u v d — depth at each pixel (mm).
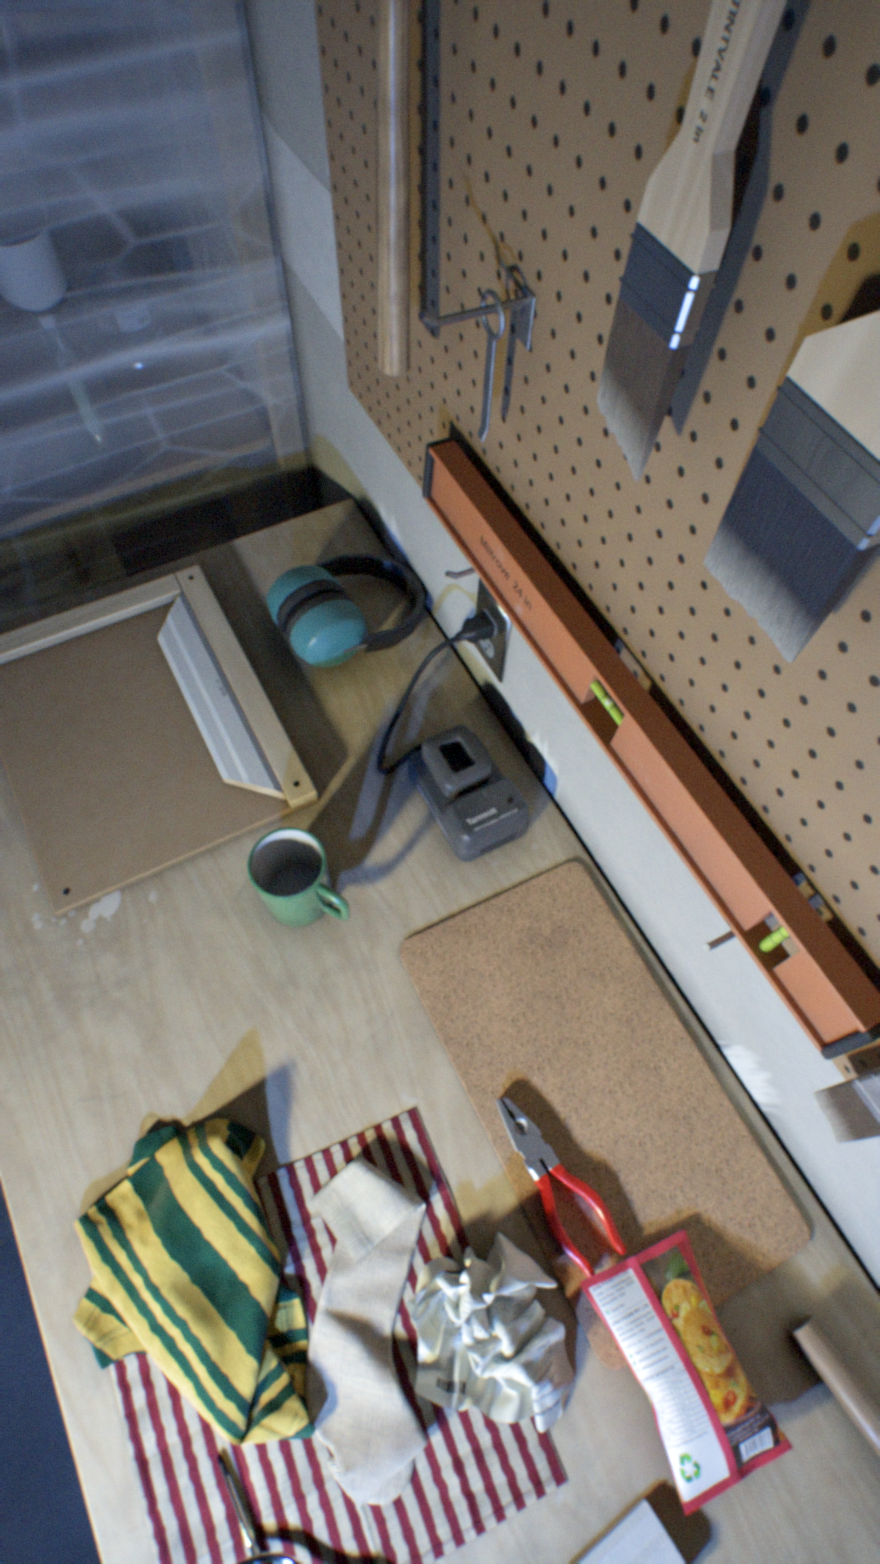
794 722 501
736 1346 734
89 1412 700
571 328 536
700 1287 733
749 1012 767
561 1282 750
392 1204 763
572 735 866
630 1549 659
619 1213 778
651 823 786
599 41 417
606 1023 860
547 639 687
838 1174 743
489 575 737
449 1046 844
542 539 693
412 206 656
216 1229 741
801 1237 773
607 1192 786
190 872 928
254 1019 855
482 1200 783
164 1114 810
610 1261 759
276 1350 720
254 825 945
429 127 587
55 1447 1401
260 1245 741
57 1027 846
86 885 905
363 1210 768
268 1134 804
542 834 962
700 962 817
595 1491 685
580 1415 708
